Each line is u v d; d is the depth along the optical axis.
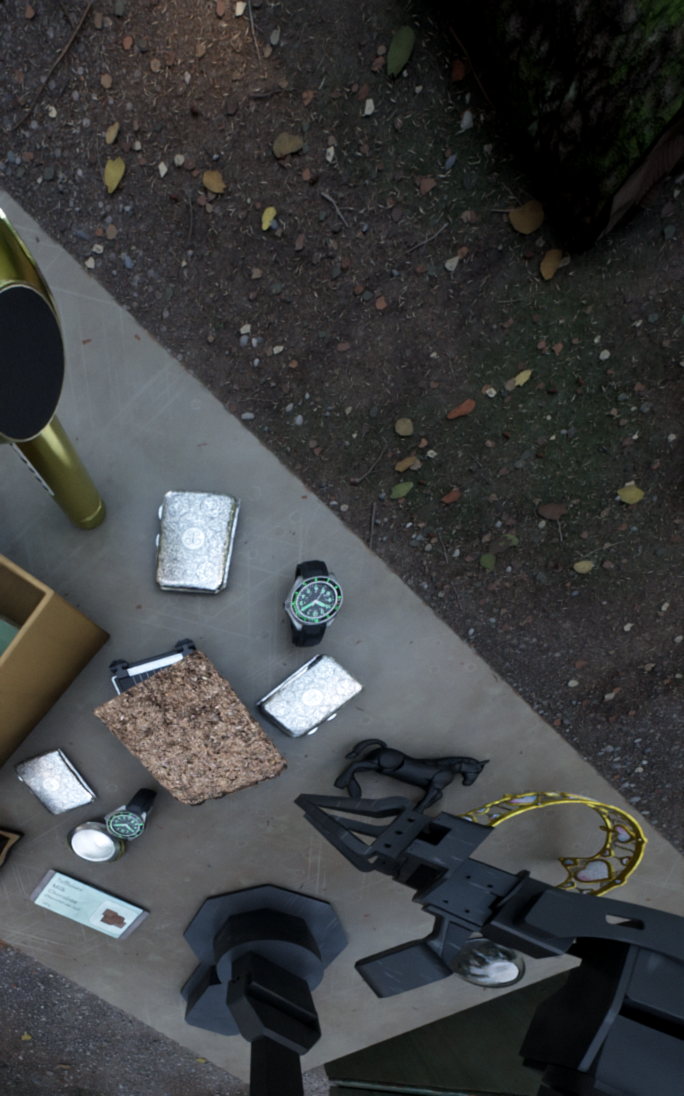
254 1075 0.310
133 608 0.370
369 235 0.833
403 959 0.219
